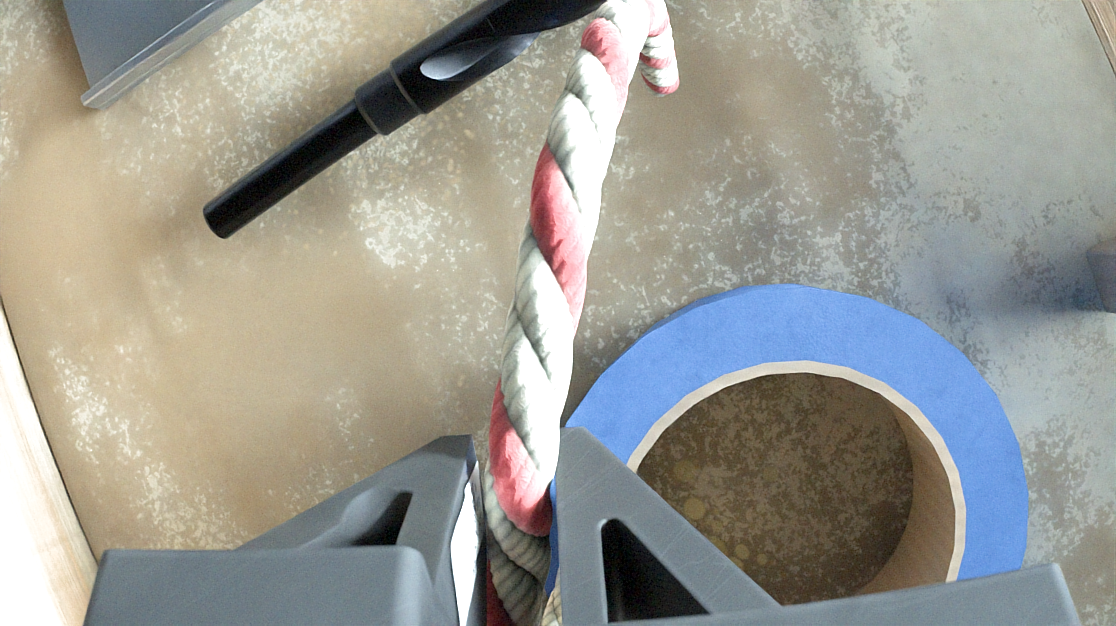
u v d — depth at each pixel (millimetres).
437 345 262
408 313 263
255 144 267
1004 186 237
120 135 274
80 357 280
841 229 245
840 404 247
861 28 241
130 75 262
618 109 126
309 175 253
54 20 276
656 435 206
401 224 262
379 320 264
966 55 237
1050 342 237
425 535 96
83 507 283
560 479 118
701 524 253
